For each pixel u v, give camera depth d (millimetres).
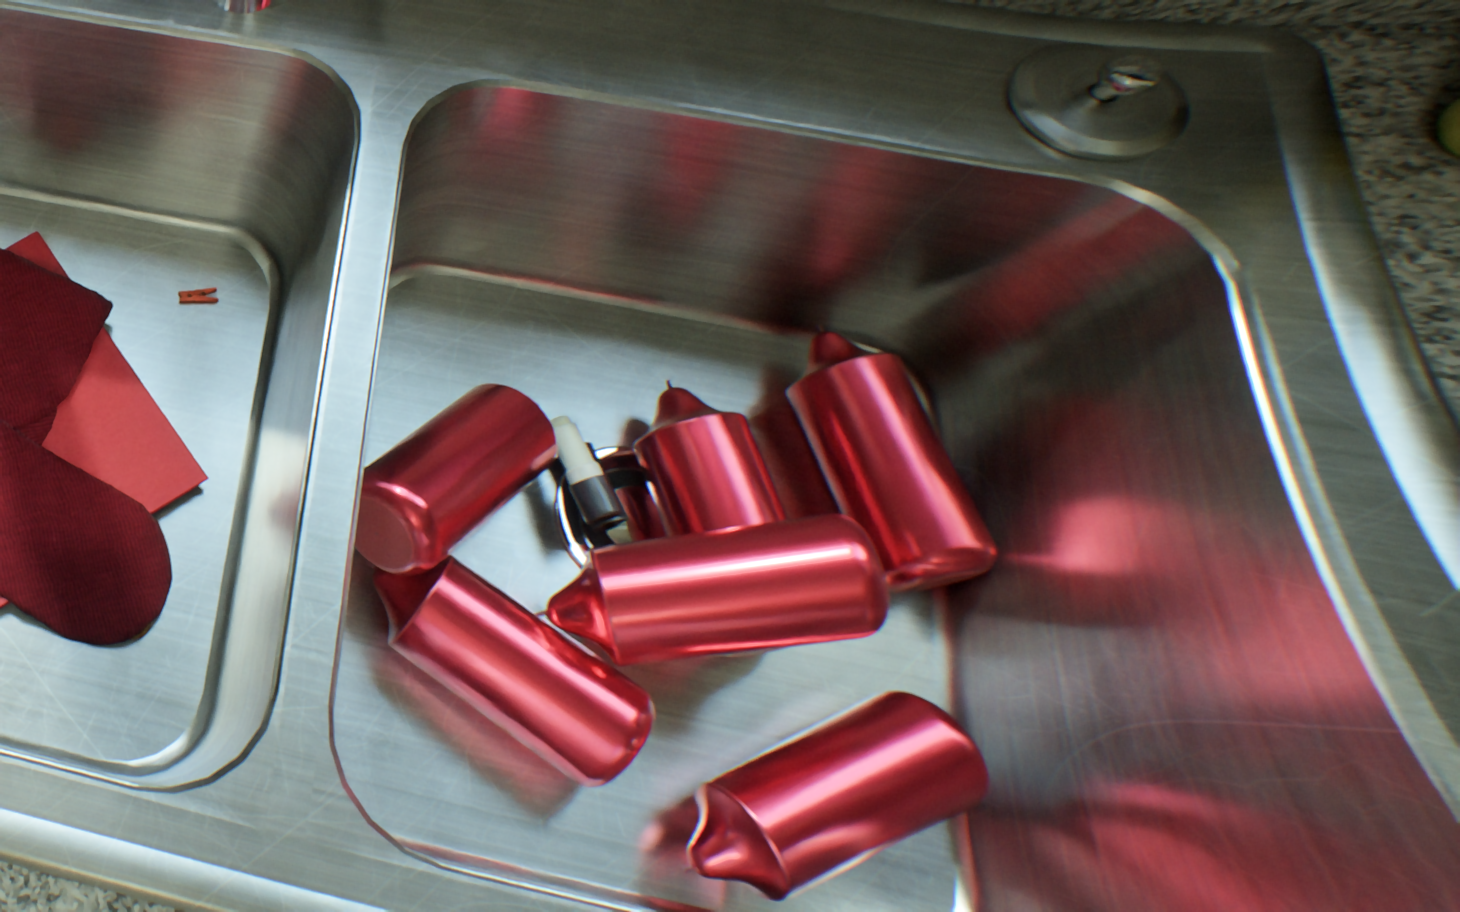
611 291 727
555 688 580
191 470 682
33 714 642
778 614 543
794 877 544
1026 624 586
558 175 647
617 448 688
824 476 657
